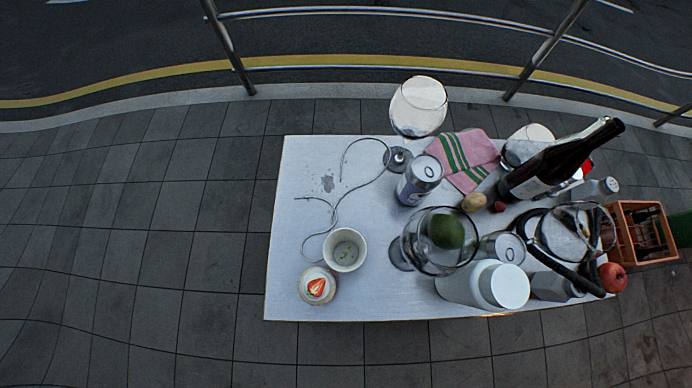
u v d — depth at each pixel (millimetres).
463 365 863
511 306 232
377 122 1285
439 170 349
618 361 839
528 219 431
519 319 929
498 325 920
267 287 390
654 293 955
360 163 483
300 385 825
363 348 883
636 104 1248
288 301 383
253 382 820
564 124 1348
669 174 1263
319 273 351
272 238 421
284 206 445
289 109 1306
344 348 881
